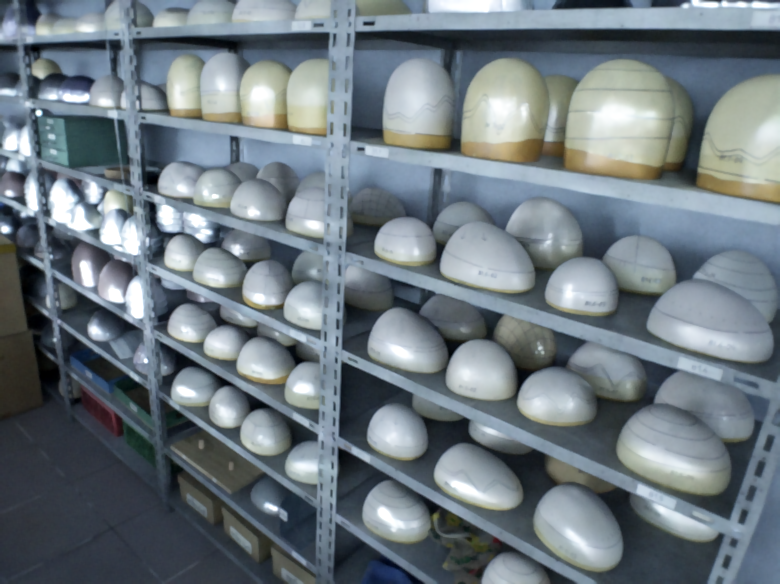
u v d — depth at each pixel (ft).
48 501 8.337
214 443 7.984
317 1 4.471
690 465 3.383
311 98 4.734
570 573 3.986
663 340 3.333
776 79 2.752
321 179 6.140
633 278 4.145
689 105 3.811
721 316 3.139
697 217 4.602
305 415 5.642
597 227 5.159
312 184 6.130
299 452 6.089
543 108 3.691
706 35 3.645
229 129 5.391
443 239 5.139
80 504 8.336
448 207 5.219
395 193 6.587
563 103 4.231
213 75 5.542
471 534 5.226
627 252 4.180
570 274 3.689
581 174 3.331
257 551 7.134
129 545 7.671
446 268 4.207
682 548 4.205
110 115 6.855
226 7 5.408
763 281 3.683
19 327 10.017
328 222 4.781
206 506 7.760
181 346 6.933
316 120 4.788
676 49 4.120
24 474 8.856
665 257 4.129
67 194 8.673
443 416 5.677
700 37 3.764
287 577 6.877
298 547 6.337
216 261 6.374
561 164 3.801
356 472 6.267
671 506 3.404
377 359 4.845
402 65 4.222
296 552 6.274
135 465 8.869
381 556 6.234
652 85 3.163
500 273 3.962
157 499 8.576
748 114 2.785
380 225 5.686
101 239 7.808
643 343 3.310
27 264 11.105
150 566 7.362
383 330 4.821
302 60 7.079
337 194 4.642
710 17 2.736
